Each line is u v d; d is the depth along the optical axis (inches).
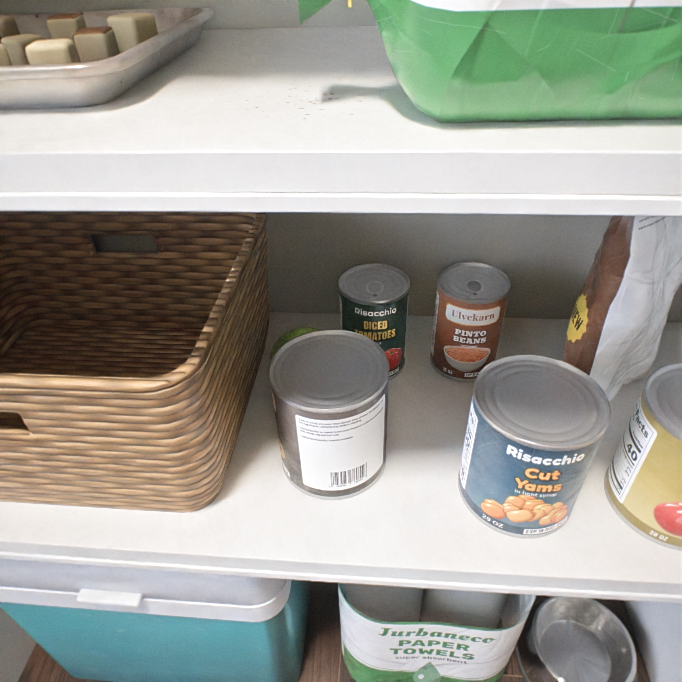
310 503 18.99
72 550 18.09
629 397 22.68
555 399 16.42
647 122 9.68
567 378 17.16
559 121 9.85
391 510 18.67
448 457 20.44
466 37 8.36
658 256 17.69
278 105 11.27
